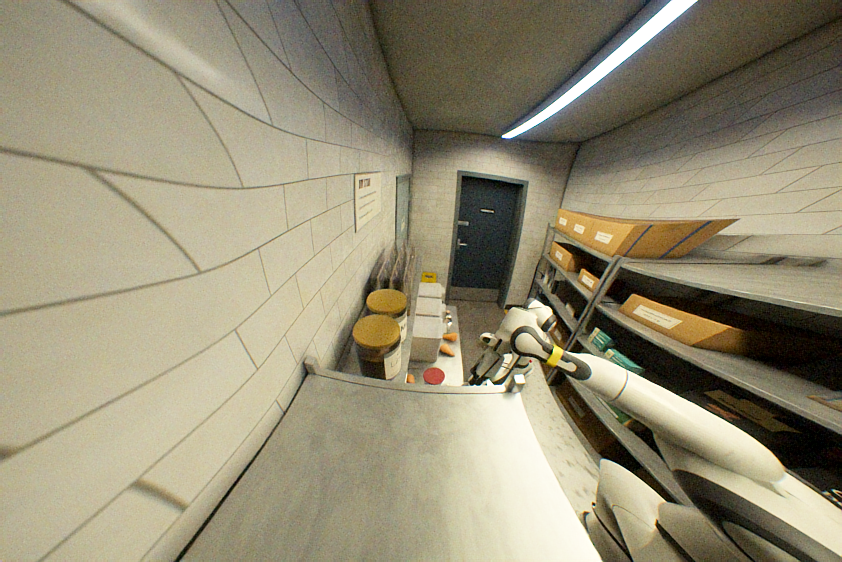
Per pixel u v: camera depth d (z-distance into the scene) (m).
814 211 1.257
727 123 1.502
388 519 0.273
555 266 2.087
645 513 0.614
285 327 0.414
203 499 0.291
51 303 0.178
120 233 0.190
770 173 1.348
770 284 1.030
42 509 0.204
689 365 1.443
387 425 0.380
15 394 0.180
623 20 0.917
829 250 1.223
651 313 1.203
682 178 1.550
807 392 0.982
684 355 1.053
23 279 0.172
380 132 1.003
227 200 0.252
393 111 1.224
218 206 0.243
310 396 0.421
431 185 2.831
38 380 0.182
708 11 1.036
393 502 0.283
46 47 0.187
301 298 0.486
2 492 0.191
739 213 1.367
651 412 0.466
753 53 1.459
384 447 0.338
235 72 0.274
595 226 1.542
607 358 1.386
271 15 0.339
